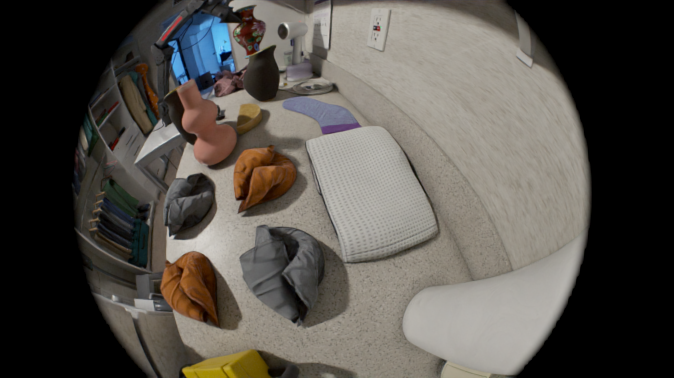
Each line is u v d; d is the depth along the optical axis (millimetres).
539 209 77
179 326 122
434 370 108
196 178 257
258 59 322
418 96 237
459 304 95
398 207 236
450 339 74
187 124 204
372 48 276
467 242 206
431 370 110
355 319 176
